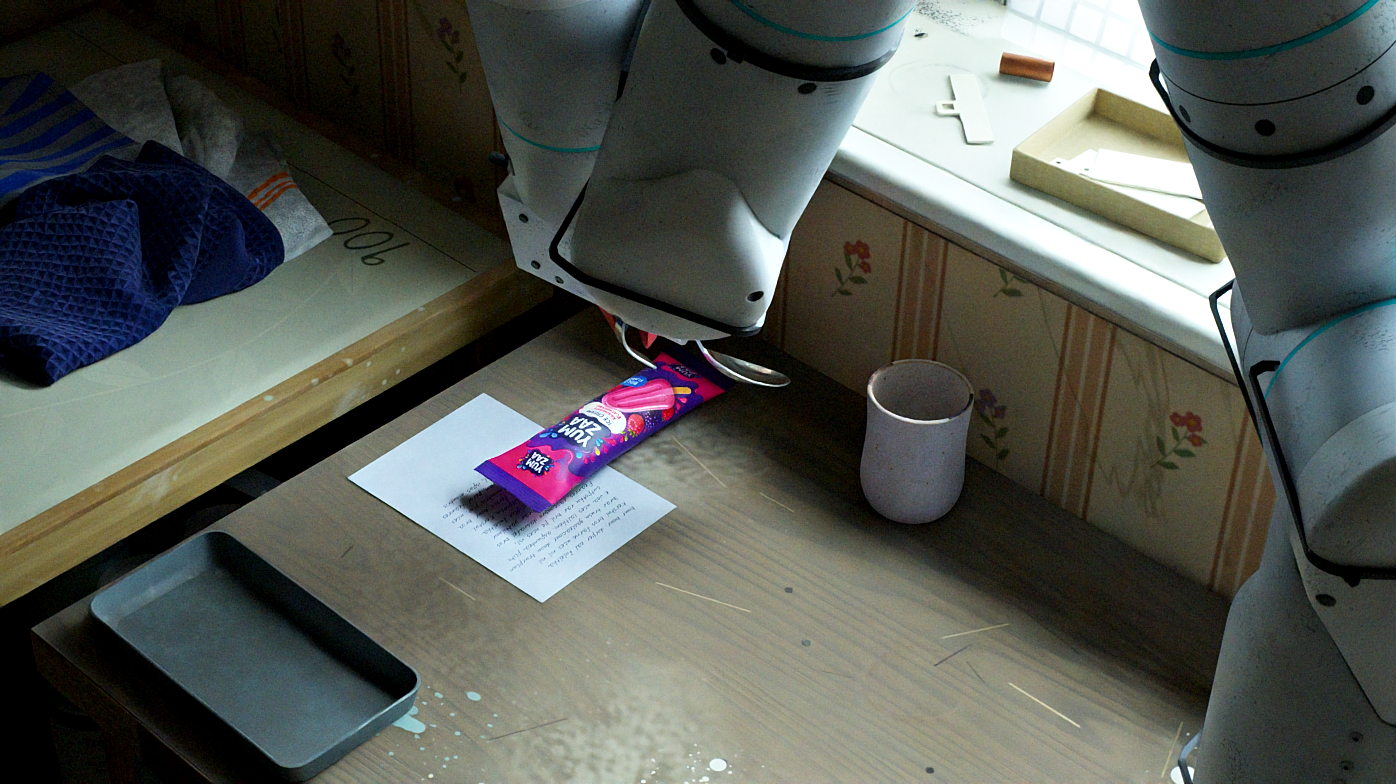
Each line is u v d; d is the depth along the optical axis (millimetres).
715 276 1101
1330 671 1013
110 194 1751
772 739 1396
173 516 1939
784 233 1116
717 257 1088
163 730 1389
